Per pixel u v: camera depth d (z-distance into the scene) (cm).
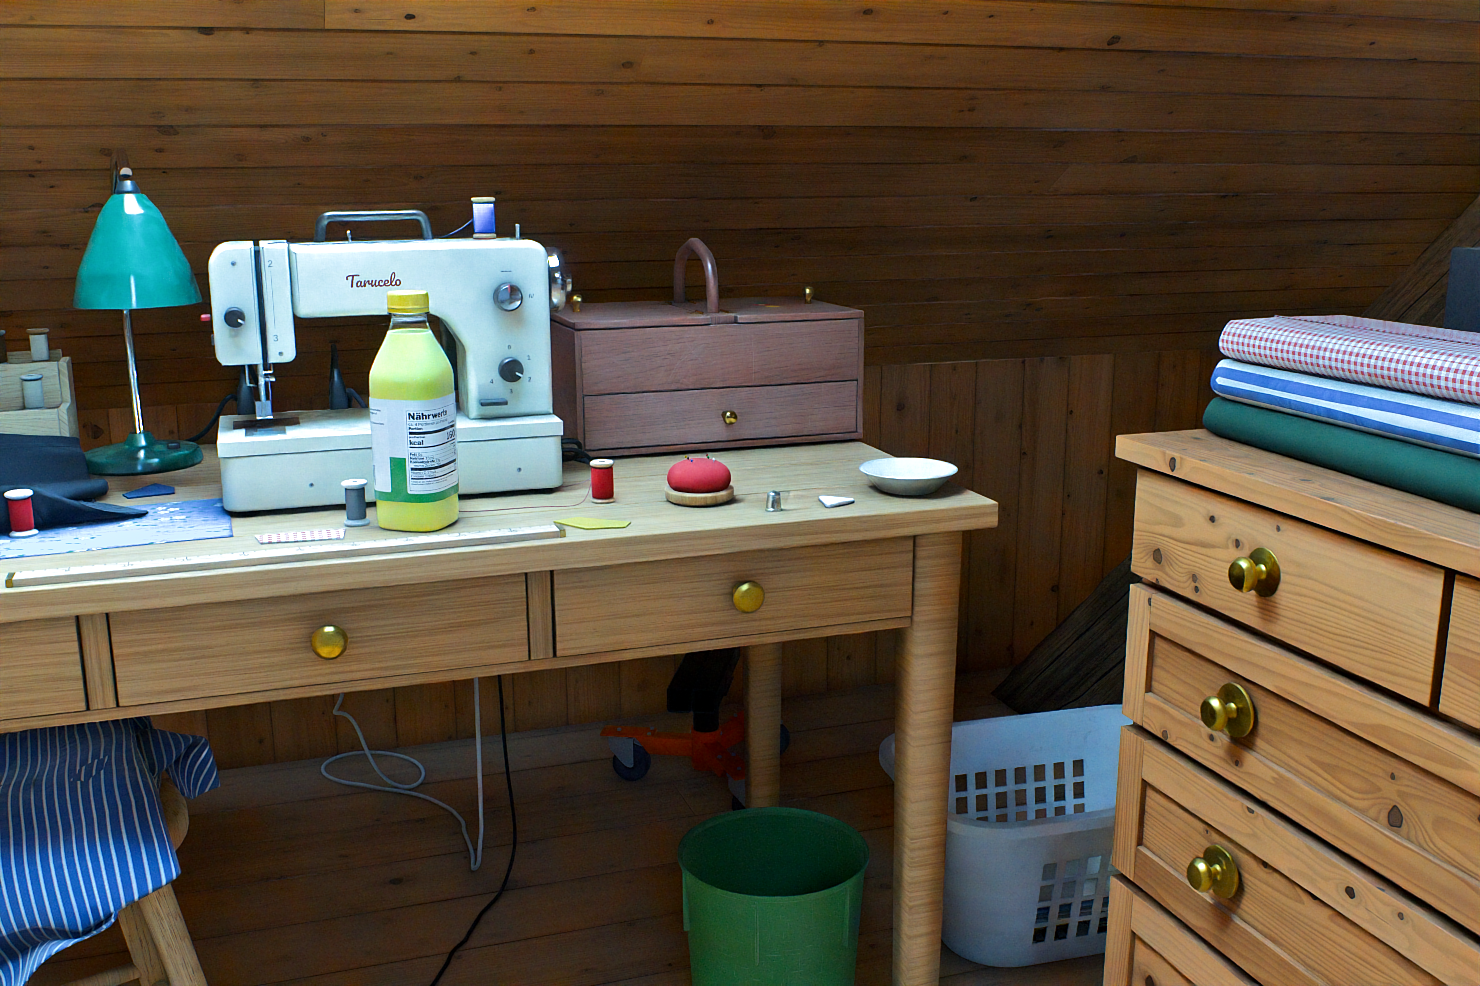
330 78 167.6
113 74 159.5
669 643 145.1
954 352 289.0
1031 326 283.1
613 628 142.6
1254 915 137.6
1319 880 127.2
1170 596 147.7
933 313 267.8
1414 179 248.6
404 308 135.4
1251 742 136.1
